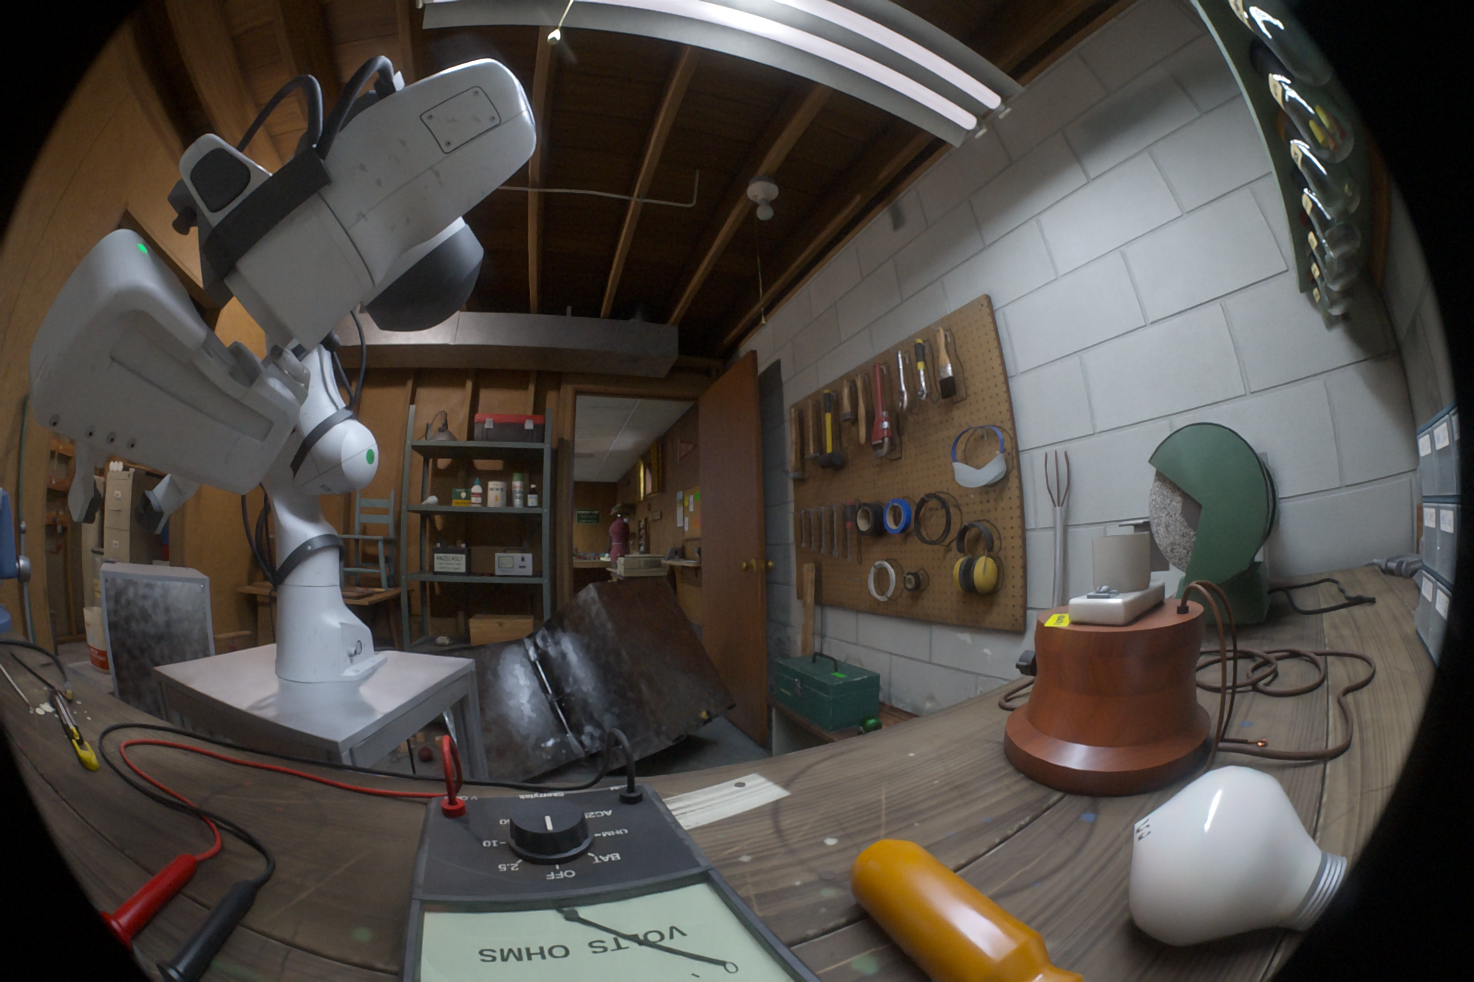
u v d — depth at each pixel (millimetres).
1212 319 503
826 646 1904
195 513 1126
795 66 681
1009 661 1027
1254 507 230
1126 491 748
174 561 996
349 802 151
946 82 677
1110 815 120
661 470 4935
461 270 270
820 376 2019
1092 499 836
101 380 55
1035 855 117
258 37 409
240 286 114
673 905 95
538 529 2777
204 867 50
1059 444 931
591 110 1278
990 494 1117
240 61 446
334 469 515
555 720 1759
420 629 2442
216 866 56
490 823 128
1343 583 176
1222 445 269
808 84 1084
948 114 731
